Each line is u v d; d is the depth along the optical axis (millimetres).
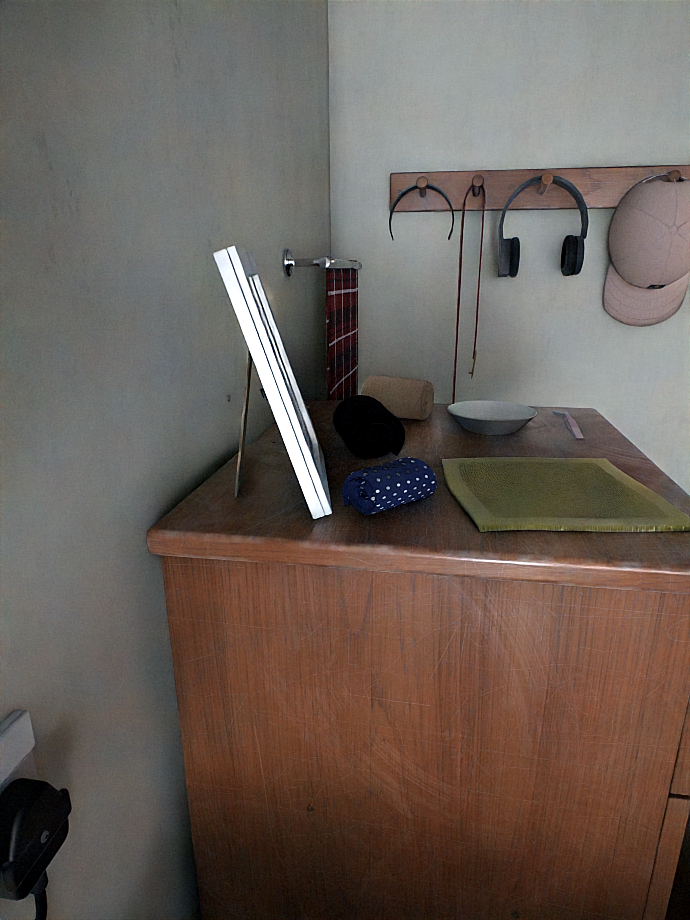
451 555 410
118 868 470
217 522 456
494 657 448
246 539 432
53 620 374
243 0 652
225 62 610
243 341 704
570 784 473
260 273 756
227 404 661
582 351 1185
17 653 343
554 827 489
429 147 1117
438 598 441
